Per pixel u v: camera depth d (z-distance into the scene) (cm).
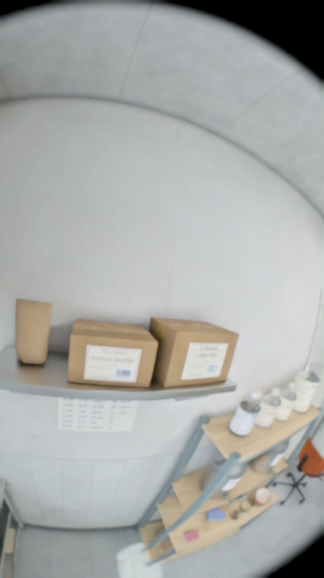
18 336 48.4
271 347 75.5
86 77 34.9
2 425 63.0
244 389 76.7
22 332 47.9
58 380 43.5
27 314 48.3
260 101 25.3
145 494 82.0
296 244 69.8
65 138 50.2
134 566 49.2
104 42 17.4
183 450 77.7
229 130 49.5
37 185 52.2
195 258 62.8
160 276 62.1
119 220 57.6
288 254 69.5
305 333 80.5
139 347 43.4
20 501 72.5
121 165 54.5
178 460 78.6
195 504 51.4
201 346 45.5
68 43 17.0
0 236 53.3
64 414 65.1
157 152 55.0
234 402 77.0
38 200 53.2
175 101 42.9
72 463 69.9
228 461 47.2
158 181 57.0
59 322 60.0
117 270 60.0
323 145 23.5
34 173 51.3
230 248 64.1
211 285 65.1
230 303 67.5
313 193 58.2
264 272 68.2
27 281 56.8
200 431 69.5
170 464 78.4
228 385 47.0
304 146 32.7
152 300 62.9
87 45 18.7
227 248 64.0
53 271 57.4
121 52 21.9
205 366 46.8
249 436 56.8
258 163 60.3
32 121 46.7
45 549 59.4
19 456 66.2
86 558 56.9
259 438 54.0
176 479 75.0
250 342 72.3
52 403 64.0
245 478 66.7
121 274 60.3
